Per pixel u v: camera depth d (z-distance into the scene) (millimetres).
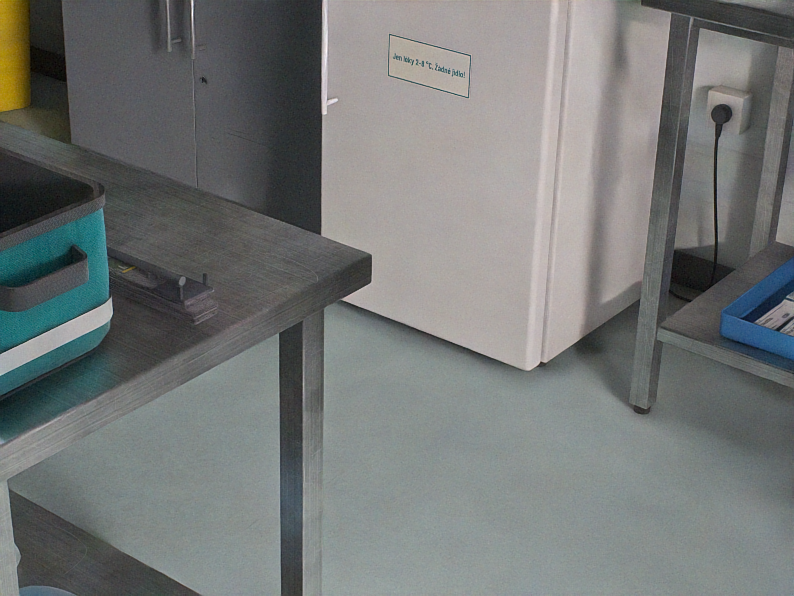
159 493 2812
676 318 3031
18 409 1522
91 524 2721
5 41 4409
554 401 3139
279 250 1859
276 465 2904
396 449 2965
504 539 2717
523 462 2937
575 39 2906
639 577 2631
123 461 2901
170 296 1685
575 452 2973
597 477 2899
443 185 3121
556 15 2829
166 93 3836
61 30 4678
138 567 2282
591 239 3199
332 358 3270
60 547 2319
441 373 3227
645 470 2924
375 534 2720
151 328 1677
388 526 2742
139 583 2249
